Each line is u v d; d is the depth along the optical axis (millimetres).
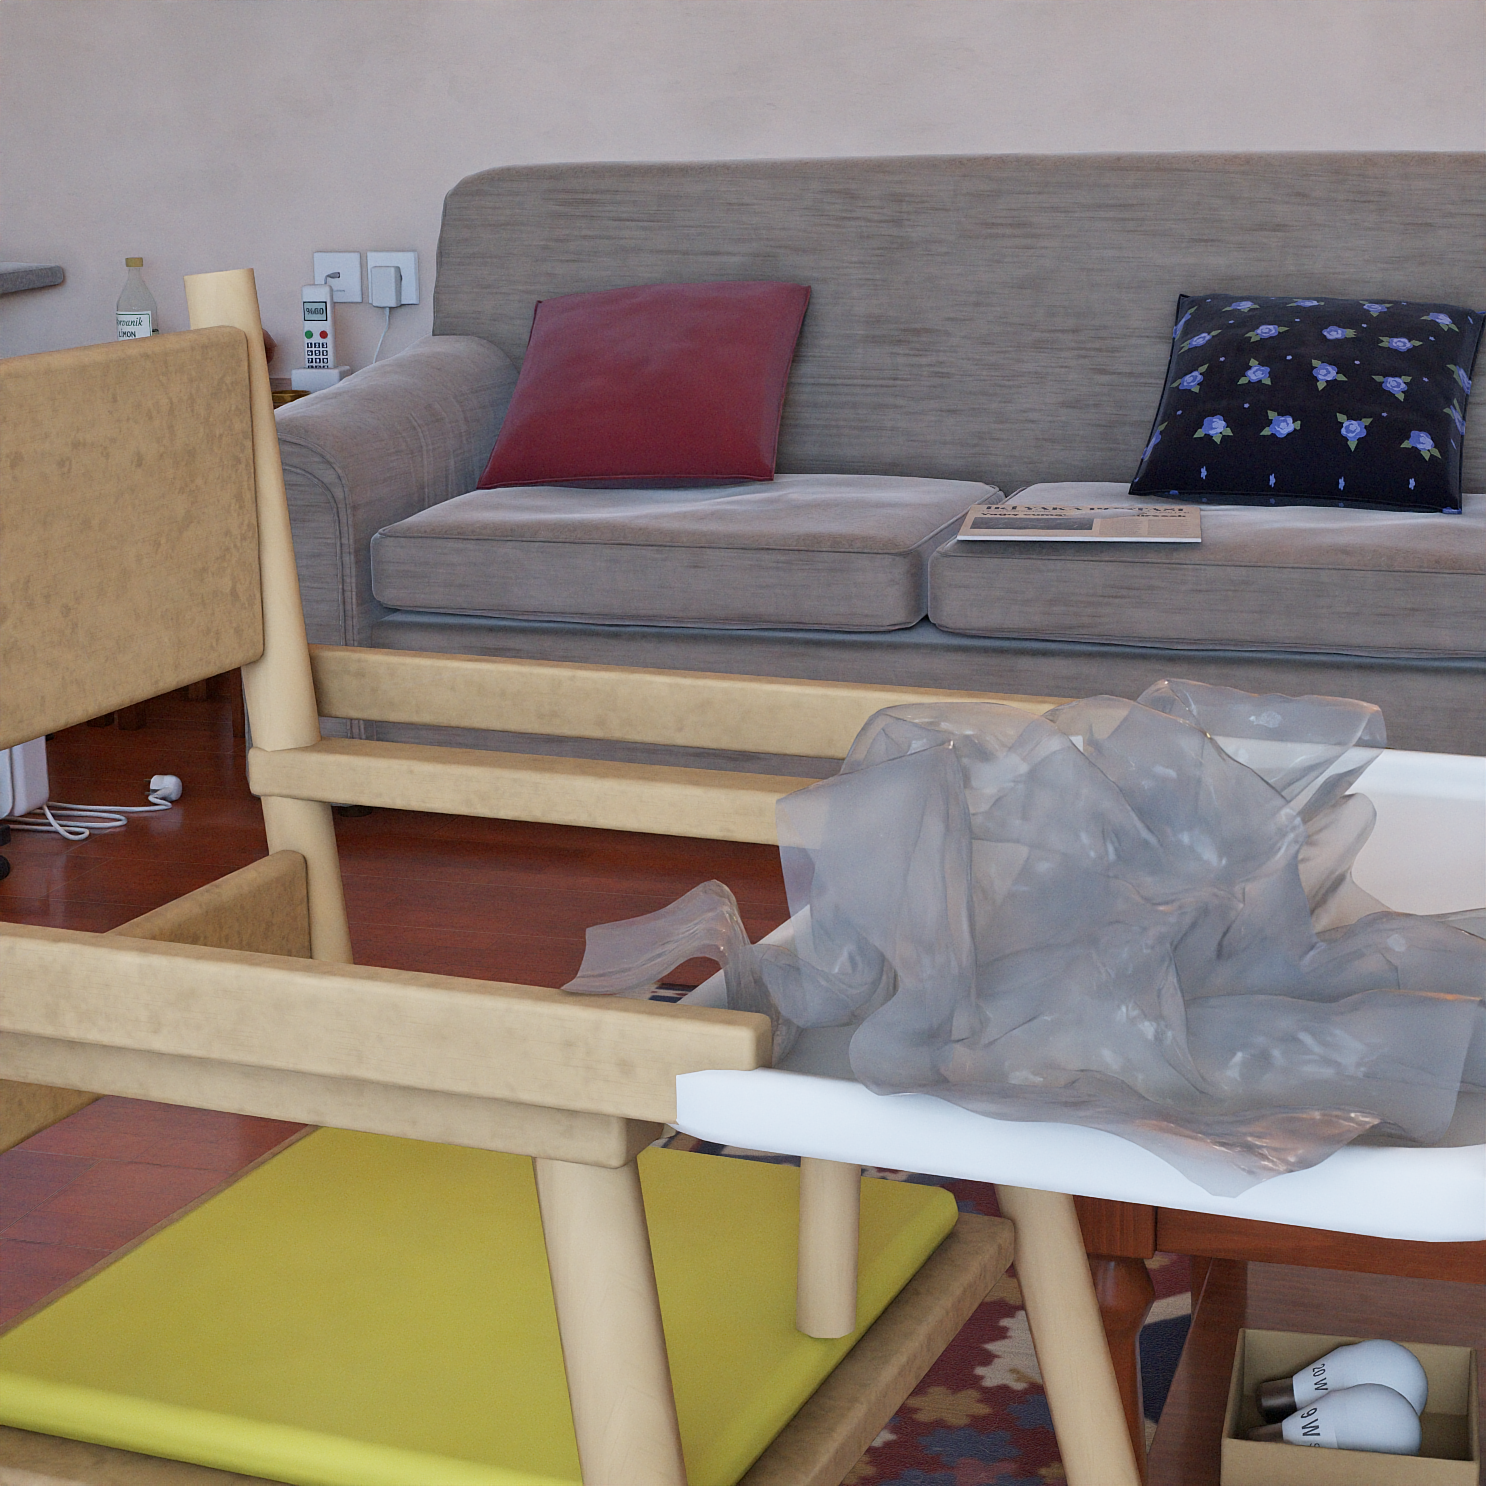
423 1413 911
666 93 4439
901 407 4149
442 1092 794
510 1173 1111
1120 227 4052
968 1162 703
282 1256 1035
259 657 1173
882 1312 1021
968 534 3500
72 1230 2504
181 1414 916
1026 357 4099
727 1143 731
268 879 1163
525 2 4471
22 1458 927
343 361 4700
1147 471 3747
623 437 3947
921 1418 2116
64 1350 960
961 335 4122
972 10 4274
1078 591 3474
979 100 4302
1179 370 3841
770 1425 916
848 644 3619
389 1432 899
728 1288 1002
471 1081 759
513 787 1146
